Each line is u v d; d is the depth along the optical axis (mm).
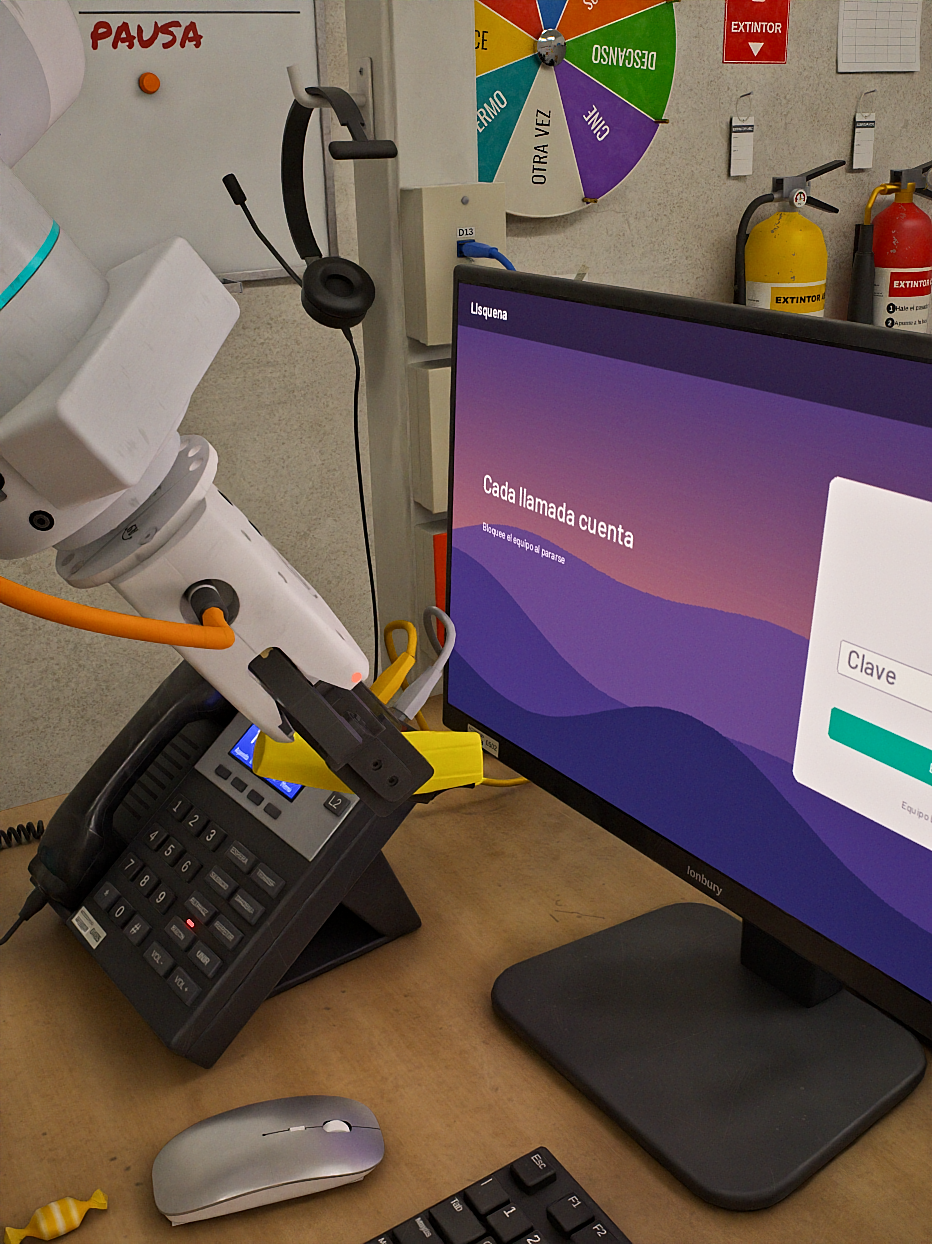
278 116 1883
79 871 784
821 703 581
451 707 847
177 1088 689
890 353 518
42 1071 703
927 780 539
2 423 401
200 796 782
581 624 716
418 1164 635
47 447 396
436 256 965
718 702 636
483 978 770
